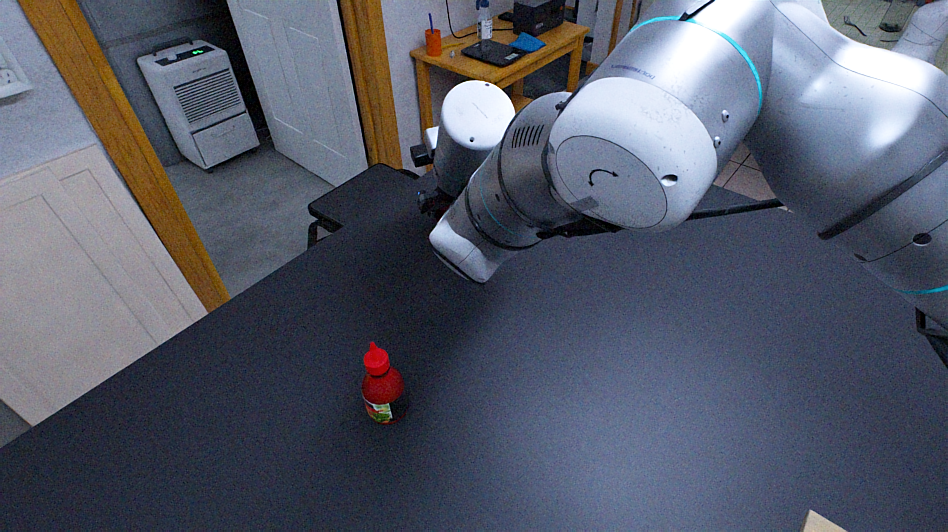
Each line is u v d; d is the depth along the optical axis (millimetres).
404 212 1080
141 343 1491
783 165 311
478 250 596
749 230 1041
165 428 718
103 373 1436
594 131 273
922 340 837
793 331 849
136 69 2394
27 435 709
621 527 625
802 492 657
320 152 2460
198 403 747
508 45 2003
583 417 733
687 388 769
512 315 872
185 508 639
